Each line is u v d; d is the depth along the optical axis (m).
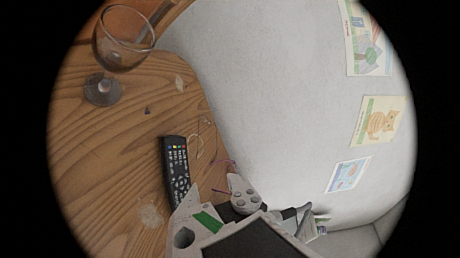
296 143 0.356
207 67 0.298
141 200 0.110
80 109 0.053
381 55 0.101
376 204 0.381
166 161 0.145
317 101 0.259
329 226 0.717
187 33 0.244
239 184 0.083
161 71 0.164
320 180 0.417
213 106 0.371
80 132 0.054
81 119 0.055
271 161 0.437
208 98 0.359
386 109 0.162
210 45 0.256
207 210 0.058
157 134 0.155
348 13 0.091
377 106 0.177
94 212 0.052
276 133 0.360
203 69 0.304
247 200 0.060
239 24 0.206
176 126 0.196
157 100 0.158
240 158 0.478
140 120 0.128
